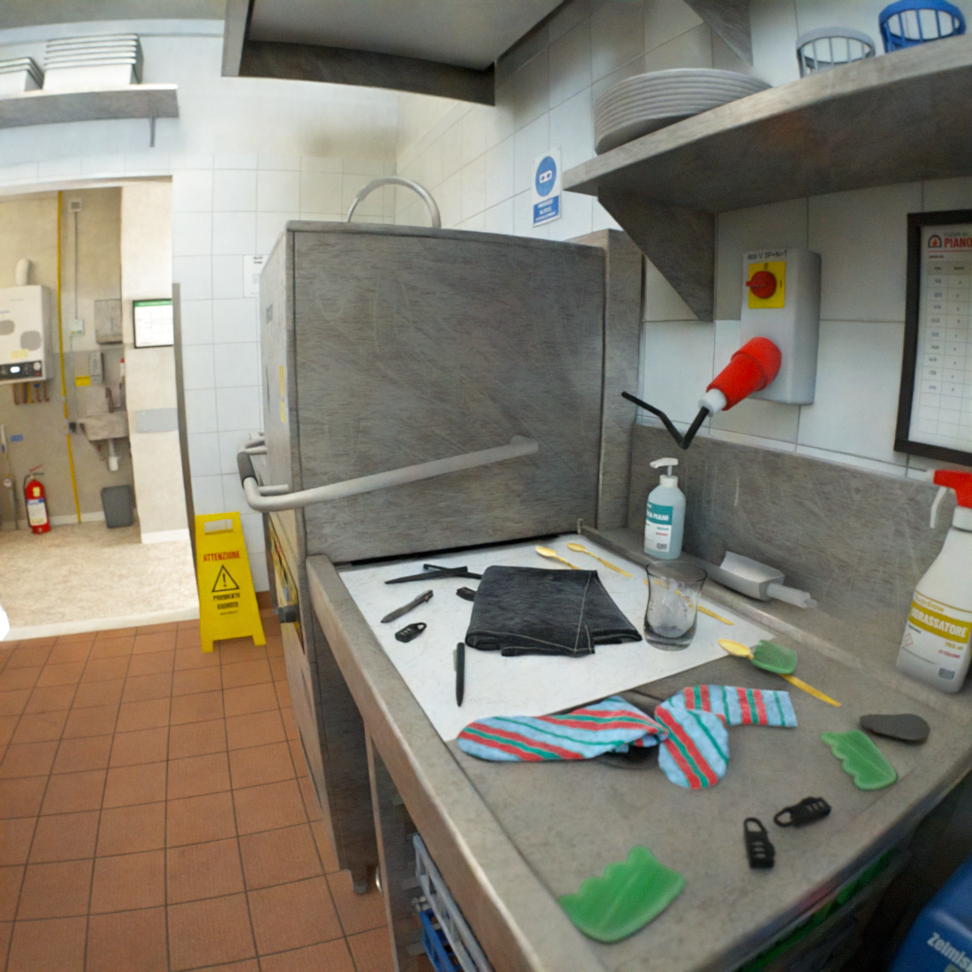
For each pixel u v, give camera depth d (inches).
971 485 21.43
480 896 14.00
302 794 62.72
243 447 56.81
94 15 69.84
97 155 79.69
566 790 19.01
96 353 156.87
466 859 14.78
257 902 46.85
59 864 46.40
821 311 31.74
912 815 15.22
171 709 76.94
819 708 22.86
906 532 27.05
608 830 17.04
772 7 28.97
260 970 39.61
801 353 31.56
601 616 31.03
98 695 78.07
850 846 13.83
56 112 70.88
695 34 35.55
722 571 35.63
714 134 23.48
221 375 99.02
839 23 25.21
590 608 32.03
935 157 20.47
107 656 89.73
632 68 42.57
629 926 13.12
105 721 72.04
